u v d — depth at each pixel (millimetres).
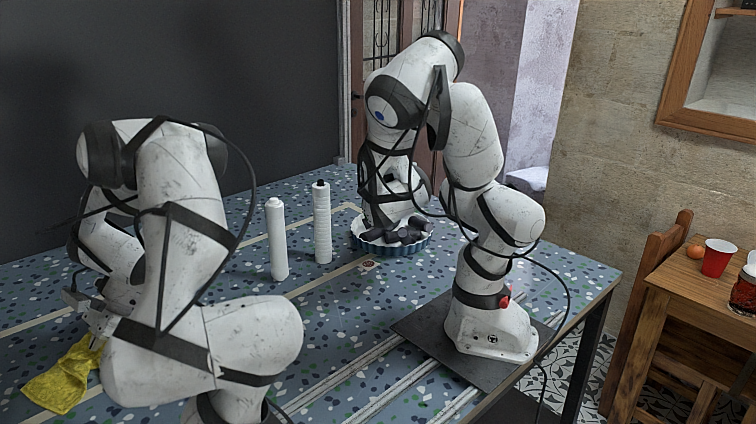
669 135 2008
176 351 591
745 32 1902
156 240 637
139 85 1586
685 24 1838
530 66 3484
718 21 1867
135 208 892
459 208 1050
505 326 1103
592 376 2330
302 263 1515
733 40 1937
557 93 3649
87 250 1008
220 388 644
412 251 1558
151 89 1615
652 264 1767
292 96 2006
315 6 1940
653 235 1734
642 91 2037
